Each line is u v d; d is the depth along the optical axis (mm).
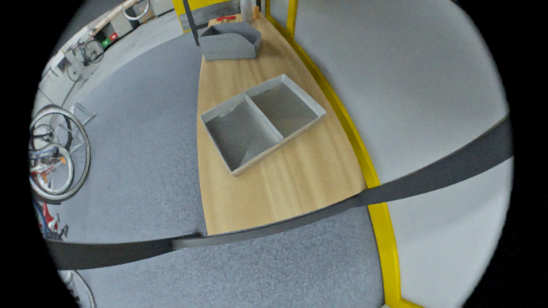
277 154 378
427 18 103
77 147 623
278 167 365
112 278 318
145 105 744
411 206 315
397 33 210
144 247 202
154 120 691
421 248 250
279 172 361
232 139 389
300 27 689
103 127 698
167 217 503
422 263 229
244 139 389
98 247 94
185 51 983
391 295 311
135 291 328
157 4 1771
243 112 423
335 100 610
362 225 499
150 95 779
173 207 521
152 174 572
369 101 432
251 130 399
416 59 198
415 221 294
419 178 160
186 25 1117
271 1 908
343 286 403
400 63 252
